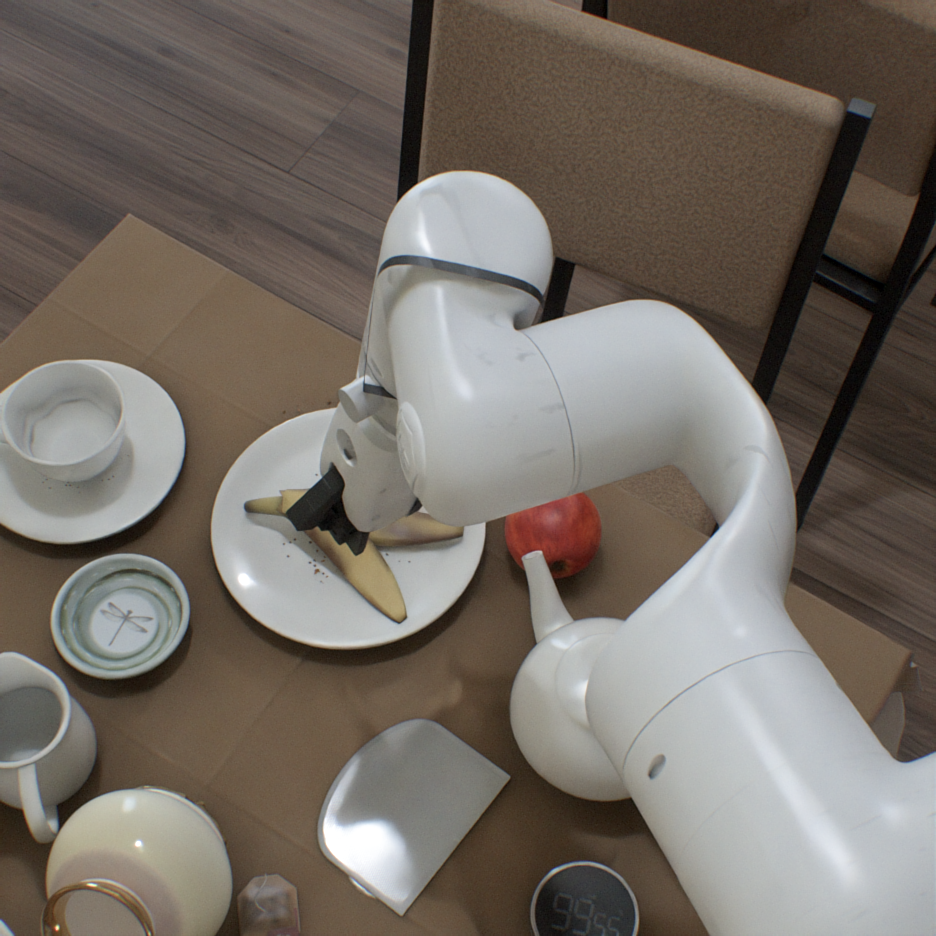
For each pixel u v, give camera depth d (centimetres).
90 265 127.7
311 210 227.6
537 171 140.8
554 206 142.8
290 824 105.0
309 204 228.1
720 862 51.0
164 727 108.2
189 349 123.9
